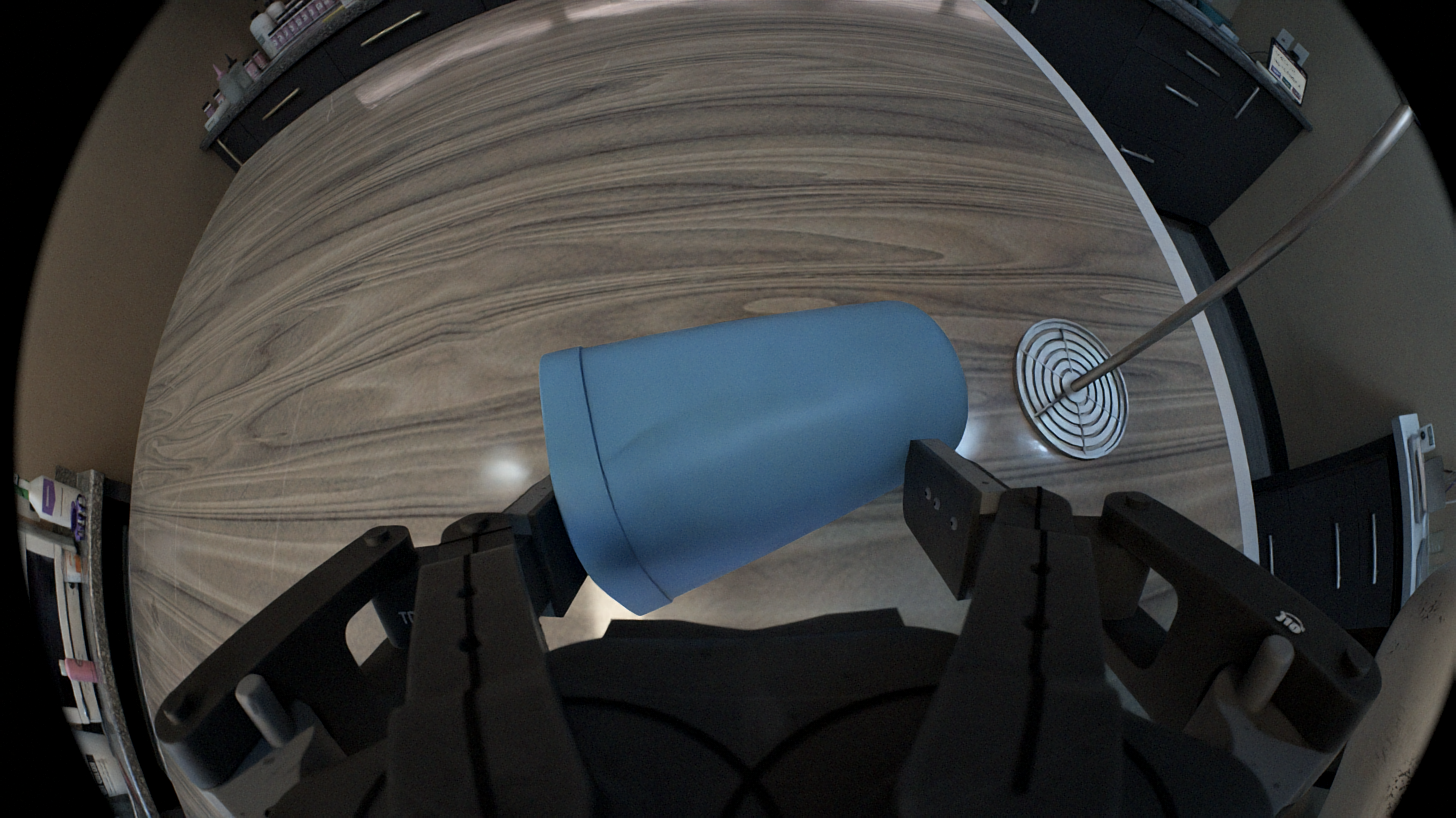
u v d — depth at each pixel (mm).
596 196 240
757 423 91
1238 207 928
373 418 209
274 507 196
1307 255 637
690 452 87
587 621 182
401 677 52
